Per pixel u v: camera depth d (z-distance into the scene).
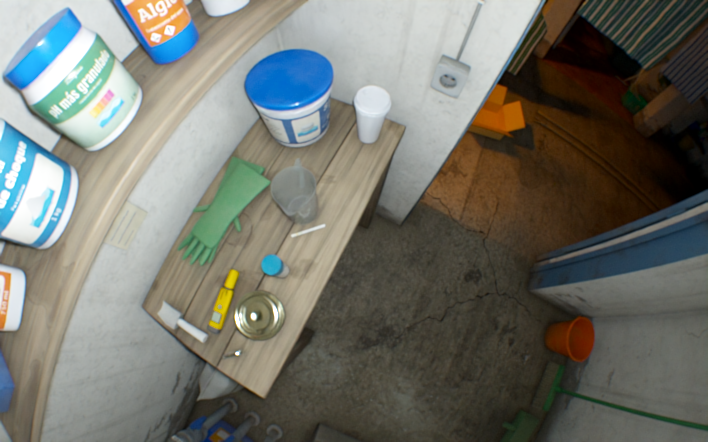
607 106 1.944
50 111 0.155
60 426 0.343
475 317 1.376
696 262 0.392
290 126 0.611
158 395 0.821
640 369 0.705
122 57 0.293
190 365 1.028
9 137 0.122
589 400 0.847
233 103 0.629
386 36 0.508
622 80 2.161
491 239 1.508
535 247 1.490
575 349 1.163
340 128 0.732
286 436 1.193
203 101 0.529
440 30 0.432
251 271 0.617
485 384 1.259
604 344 1.026
